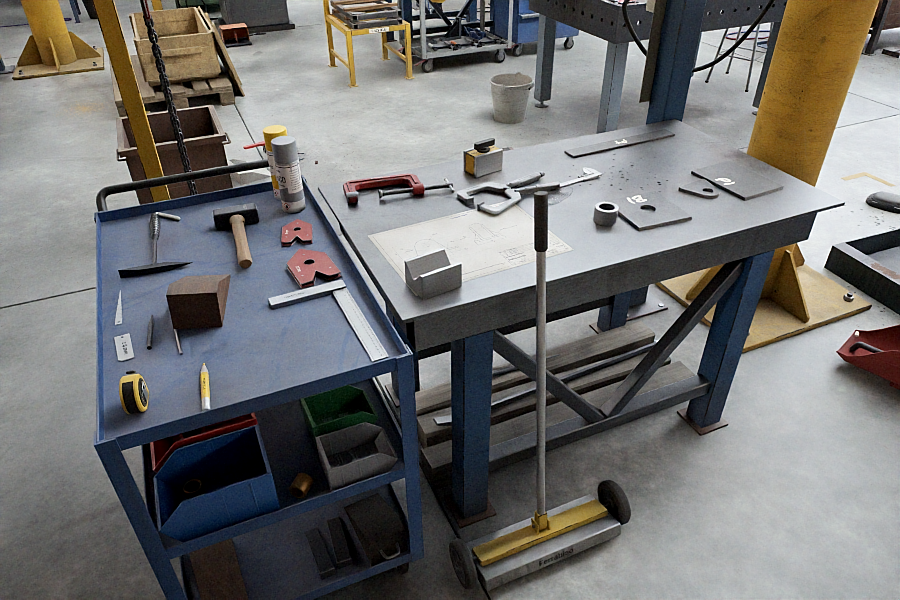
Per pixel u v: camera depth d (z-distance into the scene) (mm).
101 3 2054
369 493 1860
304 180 1952
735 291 1911
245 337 1395
